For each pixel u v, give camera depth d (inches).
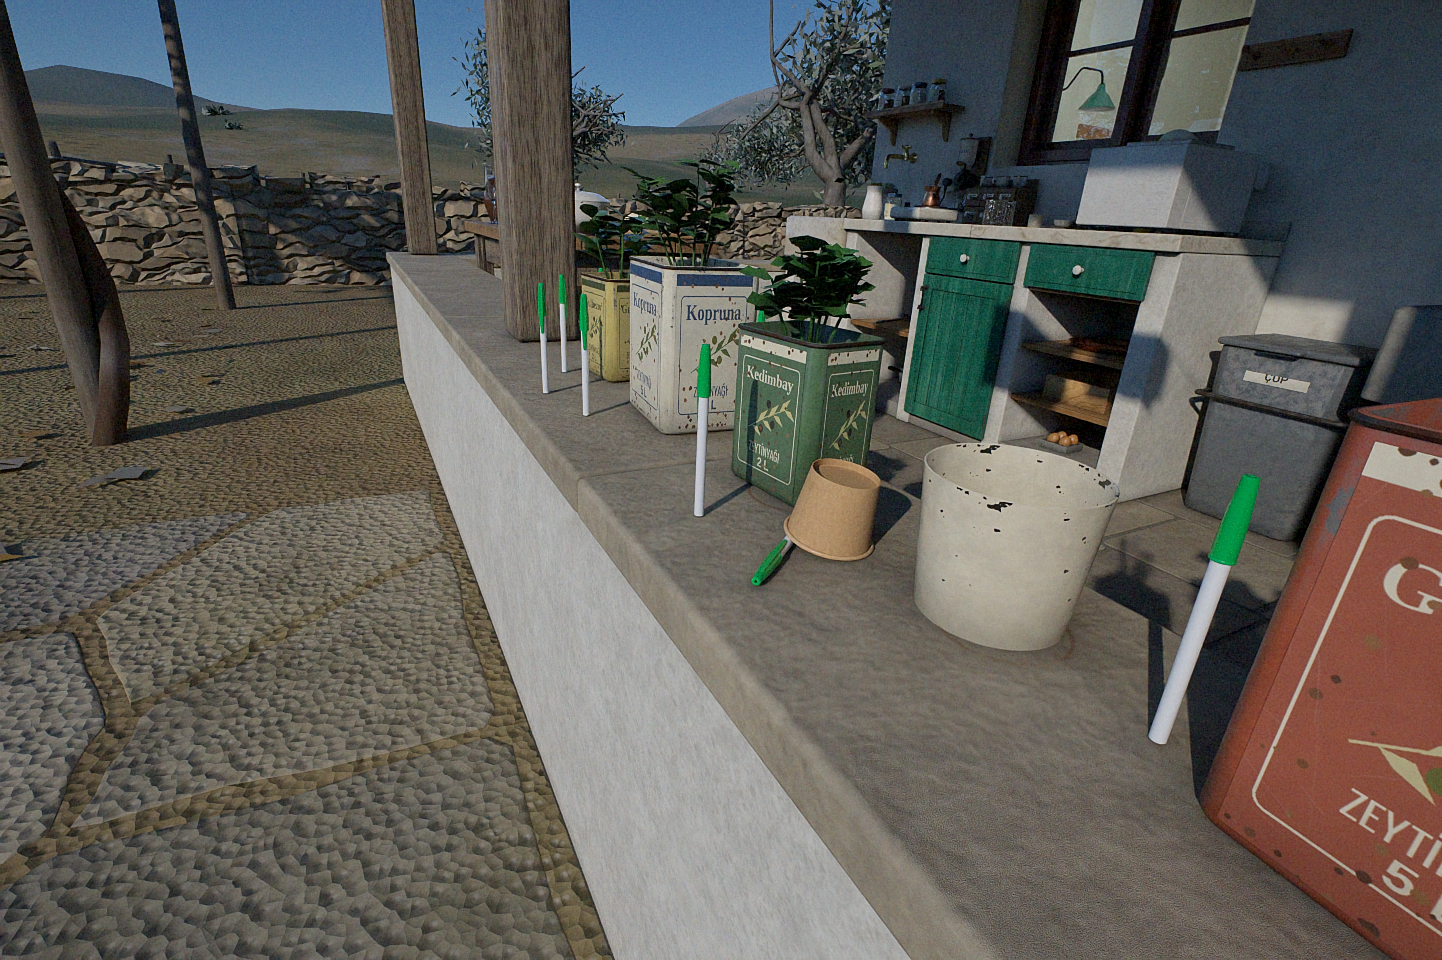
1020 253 98.37
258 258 254.35
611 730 27.46
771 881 16.16
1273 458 81.97
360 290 257.00
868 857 11.62
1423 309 65.05
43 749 42.88
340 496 81.38
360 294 246.72
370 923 33.74
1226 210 84.71
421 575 65.08
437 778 42.40
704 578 18.96
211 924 33.28
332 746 44.39
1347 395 75.22
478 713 47.95
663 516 22.67
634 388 34.11
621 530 21.74
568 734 35.21
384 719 46.92
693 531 21.72
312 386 126.70
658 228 30.35
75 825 38.06
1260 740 10.88
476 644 55.63
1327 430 77.10
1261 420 82.41
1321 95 84.55
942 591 16.91
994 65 124.93
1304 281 88.42
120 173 228.55
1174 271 80.50
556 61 44.20
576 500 26.27
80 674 49.53
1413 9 76.56
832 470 21.15
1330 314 86.49
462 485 64.53
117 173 228.22
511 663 50.53
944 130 135.06
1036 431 110.41
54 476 82.43
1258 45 88.90
